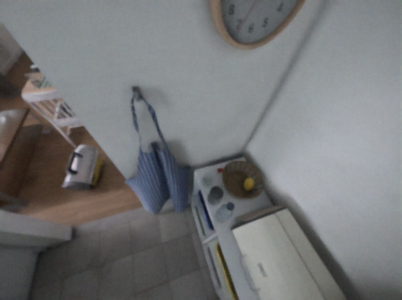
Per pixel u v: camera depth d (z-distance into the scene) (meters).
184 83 0.509
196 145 0.832
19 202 1.593
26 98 1.474
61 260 1.408
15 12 0.285
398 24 0.330
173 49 0.416
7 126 1.774
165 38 0.390
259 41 0.435
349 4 0.396
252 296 0.640
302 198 0.677
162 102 0.543
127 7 0.324
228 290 0.979
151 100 0.523
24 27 0.303
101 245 1.485
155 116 0.544
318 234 0.640
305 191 0.654
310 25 0.480
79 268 1.378
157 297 1.282
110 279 1.340
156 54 0.413
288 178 0.730
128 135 0.620
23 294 1.230
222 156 1.039
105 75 0.417
